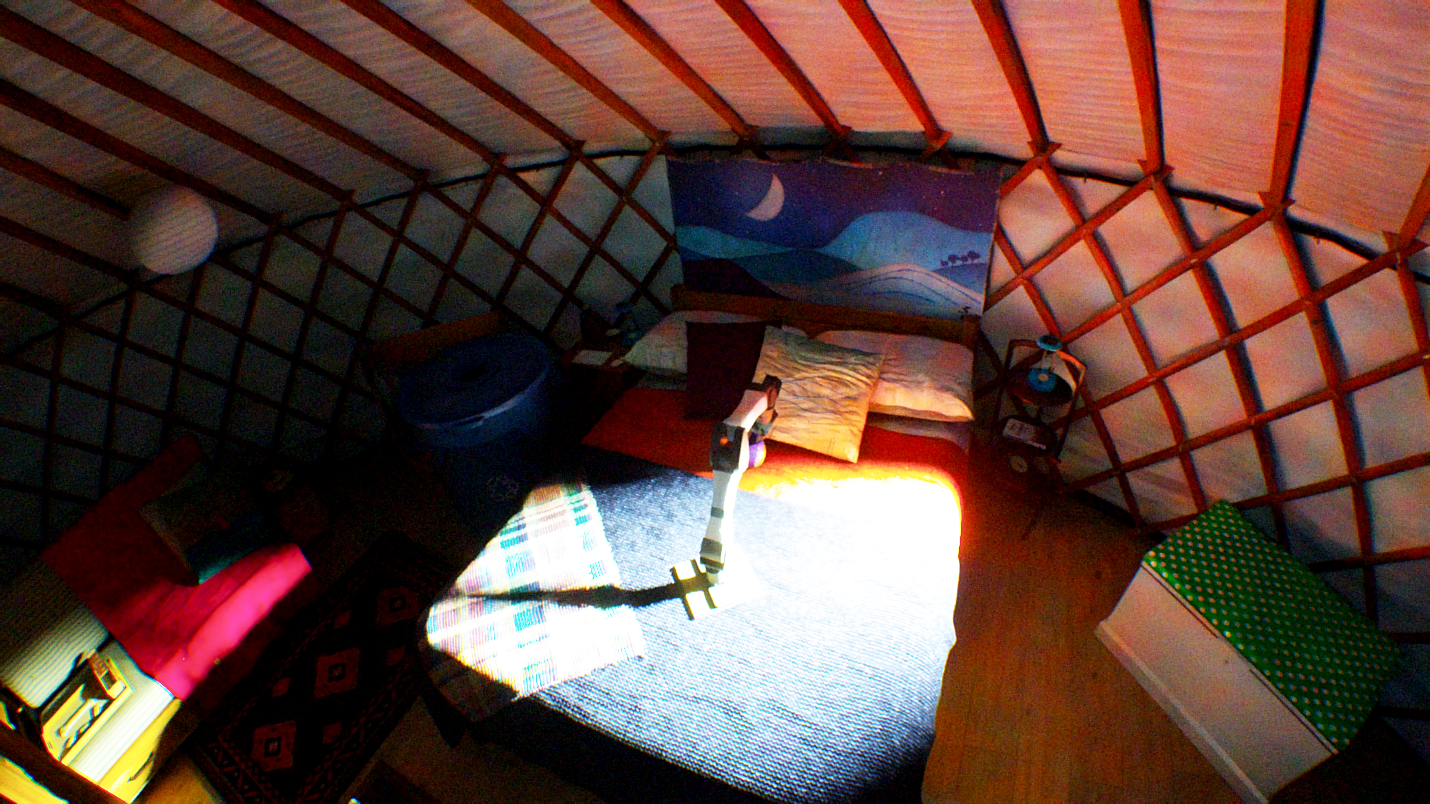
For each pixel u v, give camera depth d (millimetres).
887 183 2137
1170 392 1924
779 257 2507
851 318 2492
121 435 2159
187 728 1609
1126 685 1711
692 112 2128
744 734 1210
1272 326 1483
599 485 1964
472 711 1385
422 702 1891
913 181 2087
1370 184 912
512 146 2421
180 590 1878
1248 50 752
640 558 1680
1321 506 1503
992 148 1986
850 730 1194
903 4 1079
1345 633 1201
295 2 960
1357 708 1015
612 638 1444
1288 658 1199
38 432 1766
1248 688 1274
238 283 2368
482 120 2020
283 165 1779
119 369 2049
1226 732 1356
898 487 1848
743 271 2638
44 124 863
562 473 2020
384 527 2701
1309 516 1554
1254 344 1593
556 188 2603
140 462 2247
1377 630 1172
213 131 1319
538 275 2879
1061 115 1509
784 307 2593
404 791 1583
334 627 2168
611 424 2270
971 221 2078
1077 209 1868
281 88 1320
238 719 1748
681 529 1767
